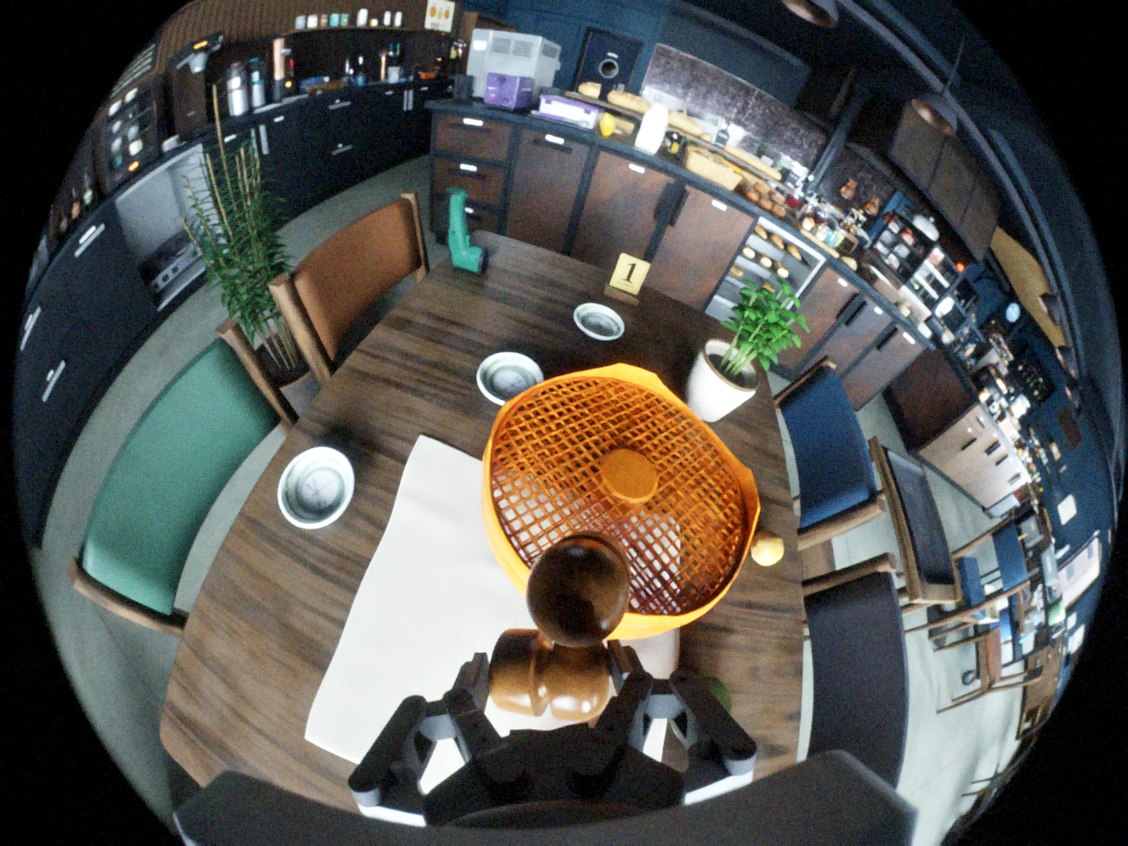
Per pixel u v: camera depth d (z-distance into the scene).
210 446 0.292
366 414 0.396
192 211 1.123
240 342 0.303
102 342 0.624
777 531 0.456
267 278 0.632
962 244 2.387
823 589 0.426
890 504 0.671
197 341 1.105
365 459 0.364
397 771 0.070
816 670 0.377
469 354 0.498
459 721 0.095
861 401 1.971
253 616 0.227
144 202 0.775
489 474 0.327
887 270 1.562
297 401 0.875
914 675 1.020
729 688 0.309
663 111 1.199
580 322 0.591
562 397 0.428
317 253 0.405
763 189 1.334
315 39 1.297
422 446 0.393
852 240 1.696
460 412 0.436
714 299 2.233
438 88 2.571
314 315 0.420
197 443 0.271
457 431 0.419
